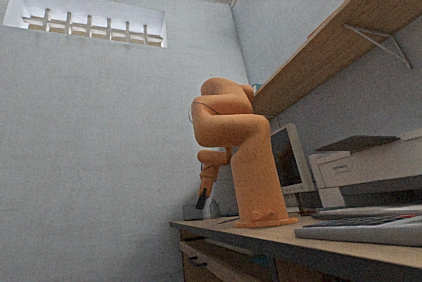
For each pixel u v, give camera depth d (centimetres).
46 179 94.4
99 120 111.0
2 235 83.2
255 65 142.7
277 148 89.6
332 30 63.0
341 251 17.7
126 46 133.4
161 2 157.0
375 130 72.4
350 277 16.4
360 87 77.0
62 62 117.4
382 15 59.2
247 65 152.6
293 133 82.0
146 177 106.9
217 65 149.1
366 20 60.5
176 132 120.8
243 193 46.2
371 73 73.4
